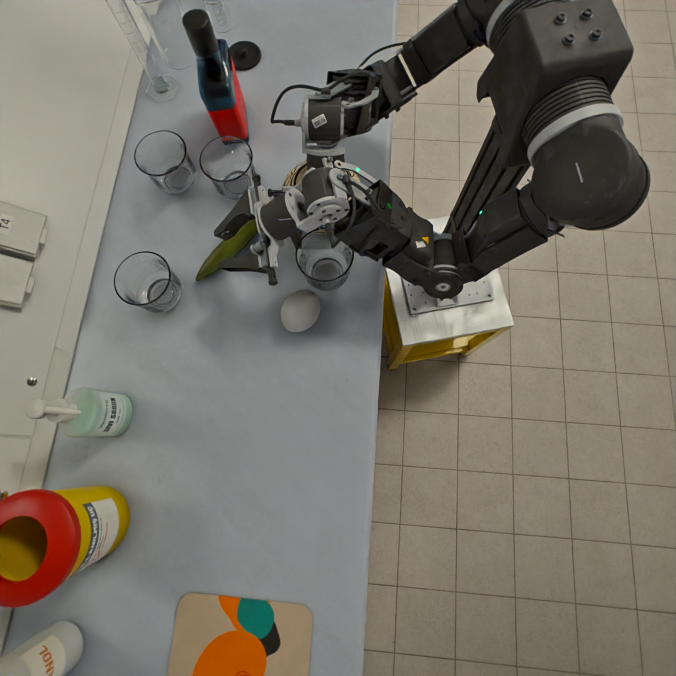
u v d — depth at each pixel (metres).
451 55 0.623
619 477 1.479
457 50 0.616
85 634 0.631
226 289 0.767
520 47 0.480
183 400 0.718
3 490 0.652
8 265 0.679
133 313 0.762
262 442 0.695
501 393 1.570
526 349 1.609
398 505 1.483
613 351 1.595
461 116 1.892
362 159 0.827
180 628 0.626
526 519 1.455
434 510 1.474
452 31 0.605
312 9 0.933
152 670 0.616
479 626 1.377
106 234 0.806
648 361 1.580
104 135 0.829
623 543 1.424
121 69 0.870
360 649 0.614
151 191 0.826
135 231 0.805
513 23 0.486
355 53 0.896
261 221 0.576
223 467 0.687
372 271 0.766
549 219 0.523
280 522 0.662
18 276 0.686
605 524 1.441
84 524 0.551
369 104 0.620
